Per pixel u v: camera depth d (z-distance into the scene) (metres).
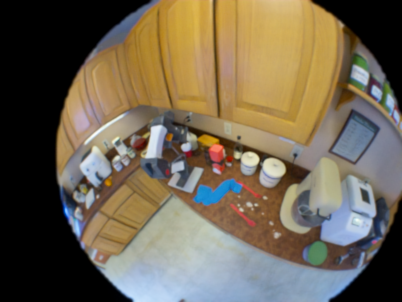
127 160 0.844
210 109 0.445
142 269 0.689
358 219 0.261
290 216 0.535
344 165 0.511
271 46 0.189
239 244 1.111
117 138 0.872
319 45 0.124
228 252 1.039
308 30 0.112
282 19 0.119
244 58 0.246
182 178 0.752
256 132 0.777
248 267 0.895
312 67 0.175
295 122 0.298
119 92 0.629
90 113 0.432
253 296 0.600
